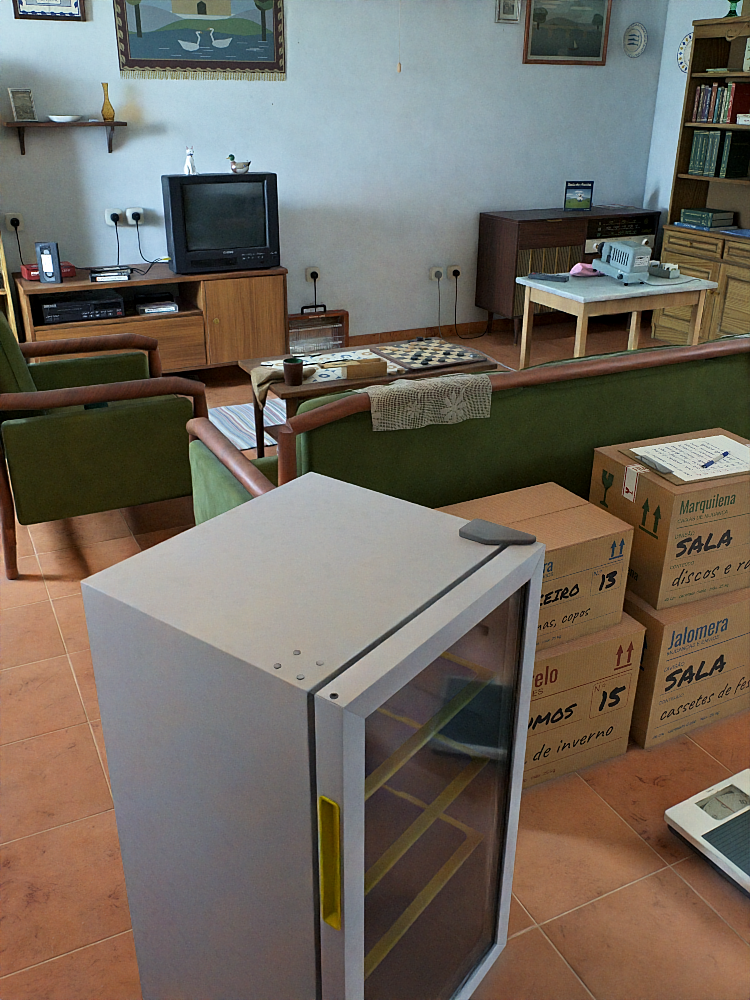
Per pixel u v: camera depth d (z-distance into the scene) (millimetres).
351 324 5510
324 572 1218
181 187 4281
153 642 1133
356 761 1005
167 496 3018
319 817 1038
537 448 2235
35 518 2843
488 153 5485
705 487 1981
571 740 2046
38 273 4295
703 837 1846
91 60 4344
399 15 4925
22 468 2765
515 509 1998
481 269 5686
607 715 2069
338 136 5029
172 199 4268
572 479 2329
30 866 1832
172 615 1115
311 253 5220
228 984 1326
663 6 5641
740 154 5157
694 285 3634
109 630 1189
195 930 1331
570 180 5822
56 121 4296
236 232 4475
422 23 4998
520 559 1256
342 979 1130
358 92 4985
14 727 2232
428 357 3672
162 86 4528
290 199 5043
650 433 2393
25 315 4276
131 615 1143
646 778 2080
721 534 2058
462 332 5883
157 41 4437
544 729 1988
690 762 2131
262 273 4587
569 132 5683
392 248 5439
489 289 5646
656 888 1791
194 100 4621
